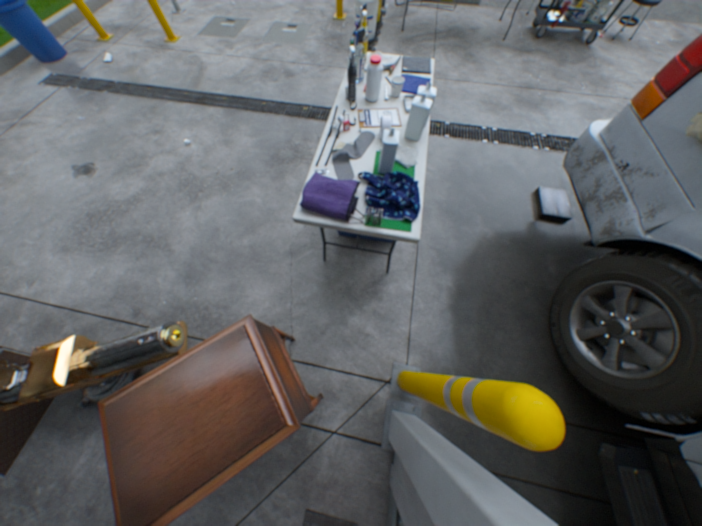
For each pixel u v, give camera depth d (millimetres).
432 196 2017
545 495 1188
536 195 2003
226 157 2235
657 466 941
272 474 1230
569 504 1173
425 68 1521
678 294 918
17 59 2957
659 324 982
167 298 1642
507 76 2784
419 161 1176
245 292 1658
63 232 1882
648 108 1071
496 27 3305
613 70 2825
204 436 666
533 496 1187
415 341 1509
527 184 2070
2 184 2105
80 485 1217
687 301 890
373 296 1639
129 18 3495
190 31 3310
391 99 1396
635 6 3562
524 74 2800
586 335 1282
